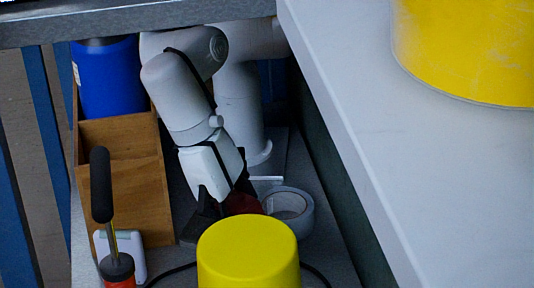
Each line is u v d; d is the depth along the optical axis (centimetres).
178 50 130.0
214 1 84.3
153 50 136.4
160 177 152.4
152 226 157.9
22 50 194.6
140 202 154.5
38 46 194.9
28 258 92.5
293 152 183.9
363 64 37.2
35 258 95.5
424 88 35.3
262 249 128.8
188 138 133.1
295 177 176.6
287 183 175.1
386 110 34.1
